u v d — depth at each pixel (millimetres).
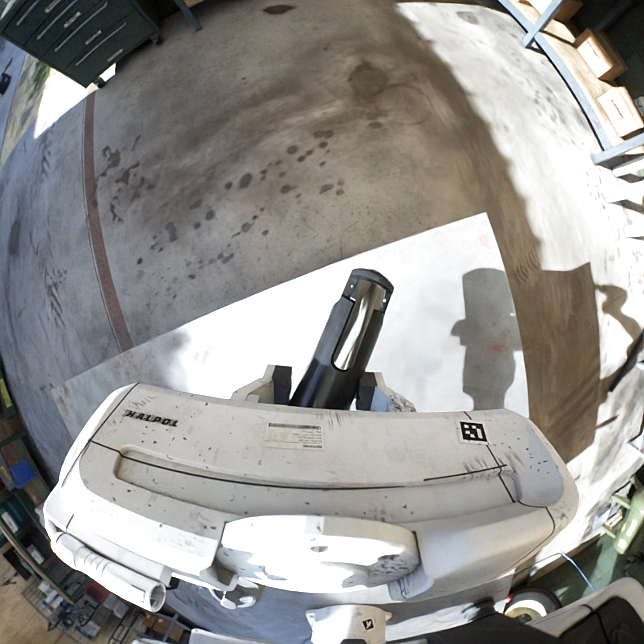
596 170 875
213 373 283
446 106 943
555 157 910
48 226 1187
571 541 1198
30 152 1137
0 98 1081
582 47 522
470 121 943
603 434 1061
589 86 621
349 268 258
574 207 936
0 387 1349
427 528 58
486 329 254
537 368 1061
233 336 276
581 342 1020
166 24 936
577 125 845
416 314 258
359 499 72
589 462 1093
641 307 935
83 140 1092
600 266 956
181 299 1155
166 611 1852
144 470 70
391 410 122
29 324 1307
